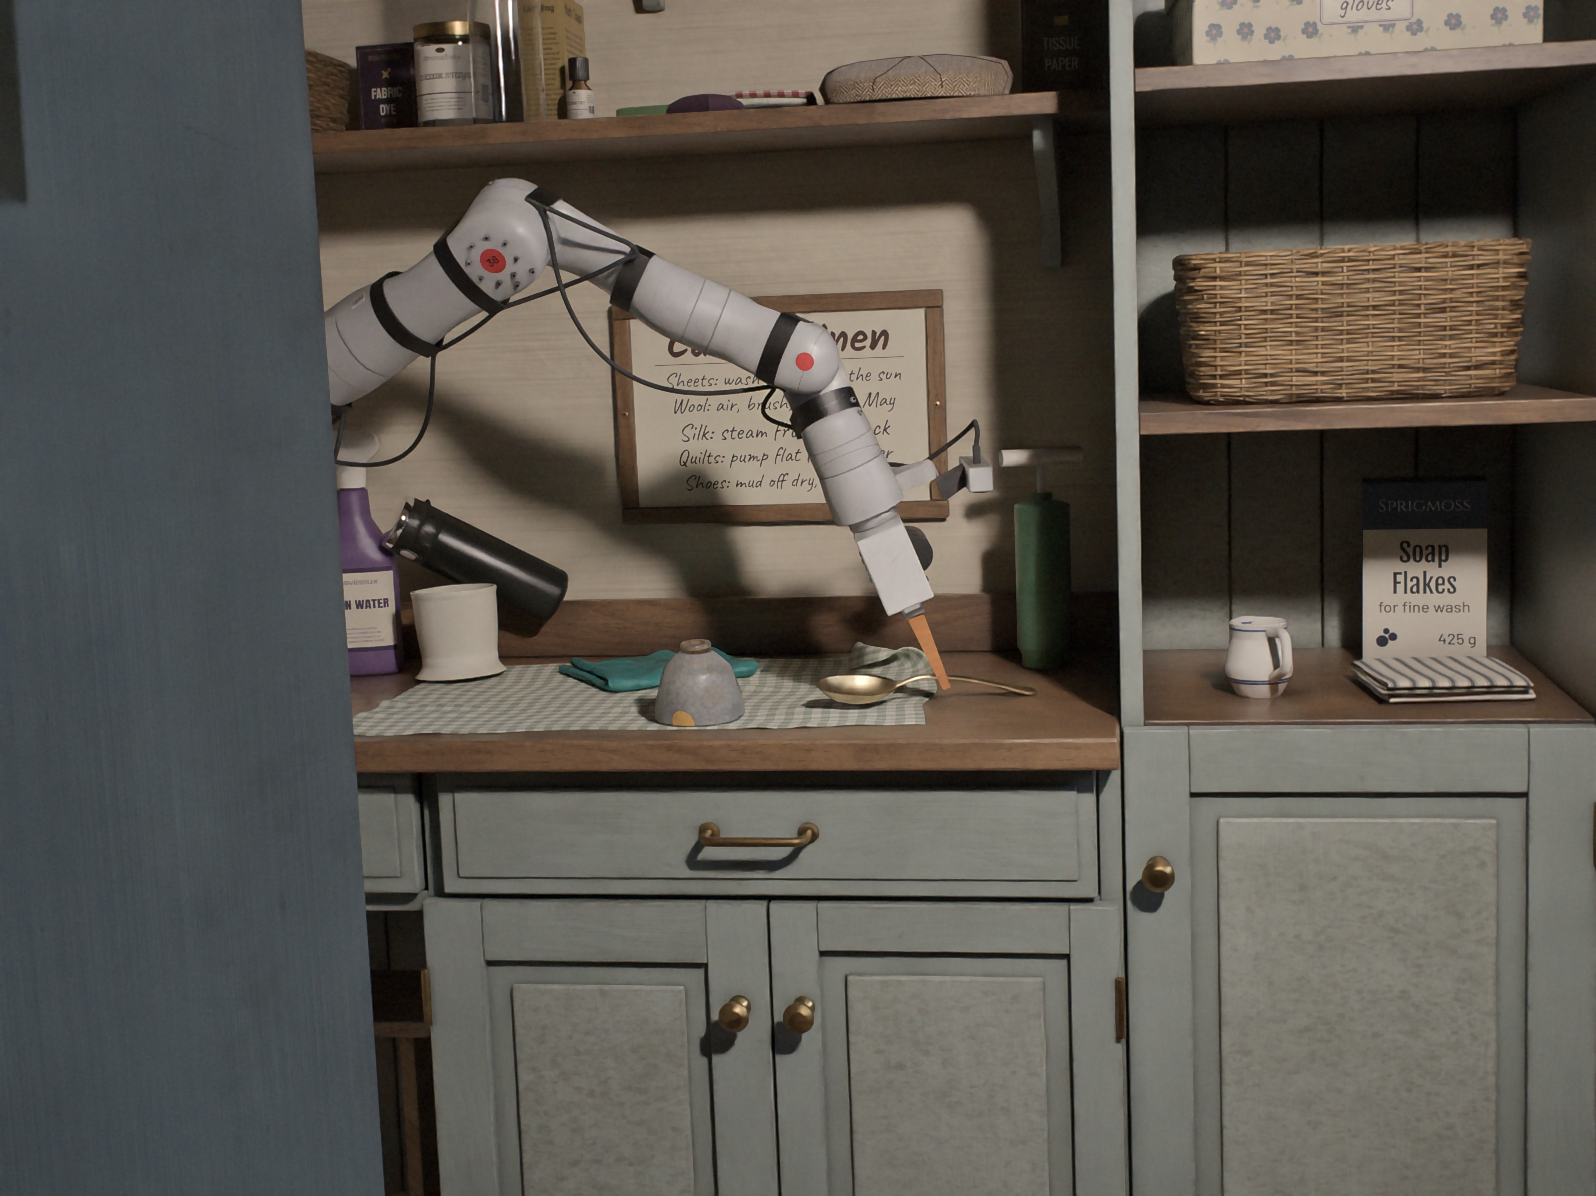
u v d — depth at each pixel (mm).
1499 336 1943
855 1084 2035
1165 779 1960
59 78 272
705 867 2025
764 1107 2050
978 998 2003
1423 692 1995
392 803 2069
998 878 1980
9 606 258
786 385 1997
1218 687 2137
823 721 2026
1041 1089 2005
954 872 1986
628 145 2245
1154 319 2340
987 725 1987
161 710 297
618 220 2449
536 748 1998
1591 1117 1940
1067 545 2270
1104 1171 2003
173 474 302
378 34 2463
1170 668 2260
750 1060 2045
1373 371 1960
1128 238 1918
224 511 319
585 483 2500
